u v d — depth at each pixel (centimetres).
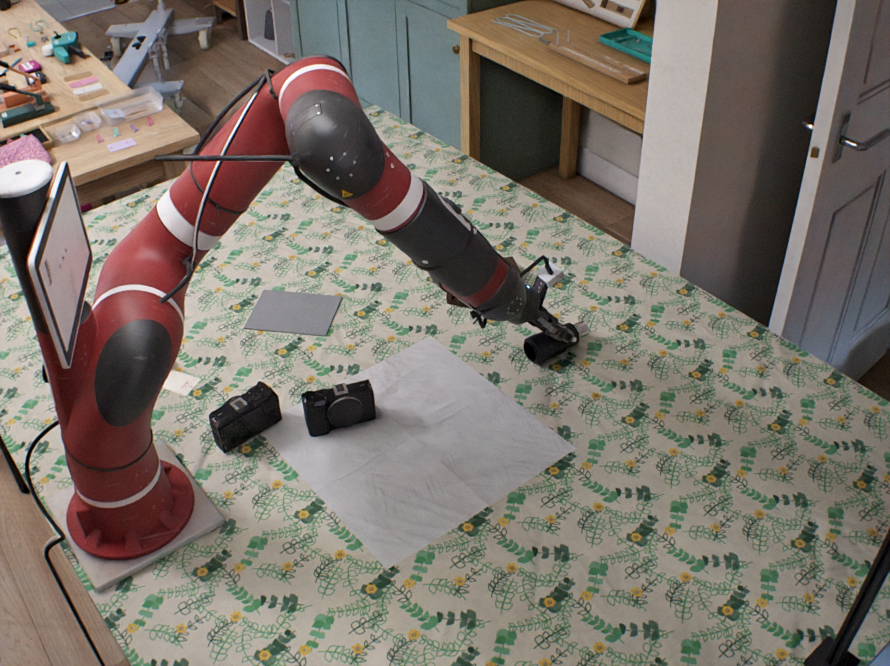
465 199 218.2
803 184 181.5
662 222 198.4
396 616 128.8
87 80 274.1
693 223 193.5
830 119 170.0
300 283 192.7
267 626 127.5
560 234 205.7
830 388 164.3
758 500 144.0
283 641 125.5
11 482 243.2
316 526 141.9
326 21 395.5
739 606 128.3
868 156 191.8
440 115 350.1
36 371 171.7
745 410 160.4
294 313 184.1
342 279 193.5
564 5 312.7
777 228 217.7
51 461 152.9
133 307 121.8
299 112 112.1
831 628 124.3
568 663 122.1
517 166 363.1
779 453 151.9
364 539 139.8
